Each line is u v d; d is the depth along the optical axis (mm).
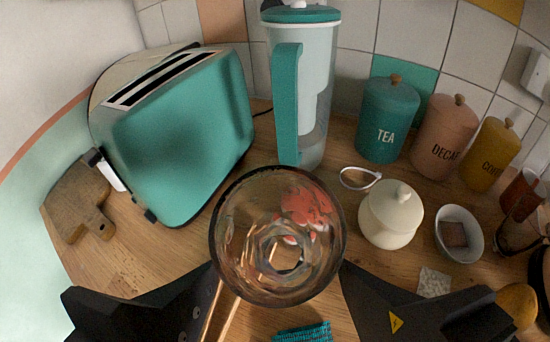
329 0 324
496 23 191
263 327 205
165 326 57
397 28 308
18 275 237
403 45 325
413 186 327
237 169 380
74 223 282
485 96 292
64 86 352
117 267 250
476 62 264
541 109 212
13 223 243
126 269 249
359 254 259
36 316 265
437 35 277
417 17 275
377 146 342
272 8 213
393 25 308
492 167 253
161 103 198
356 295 87
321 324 197
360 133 364
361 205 262
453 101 269
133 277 242
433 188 319
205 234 293
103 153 201
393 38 325
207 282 95
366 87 309
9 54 160
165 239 287
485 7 187
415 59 331
